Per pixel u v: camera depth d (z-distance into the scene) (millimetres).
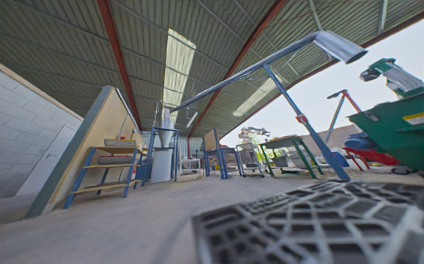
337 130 5564
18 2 2472
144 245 345
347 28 3658
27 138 1680
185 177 2411
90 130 1035
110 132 1423
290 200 424
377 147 1116
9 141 1486
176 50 3934
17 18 2733
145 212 611
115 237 399
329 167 2012
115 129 1559
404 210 305
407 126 900
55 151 2153
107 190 1474
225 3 3025
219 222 348
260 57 4560
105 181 1450
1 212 837
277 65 5162
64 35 3155
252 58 4669
